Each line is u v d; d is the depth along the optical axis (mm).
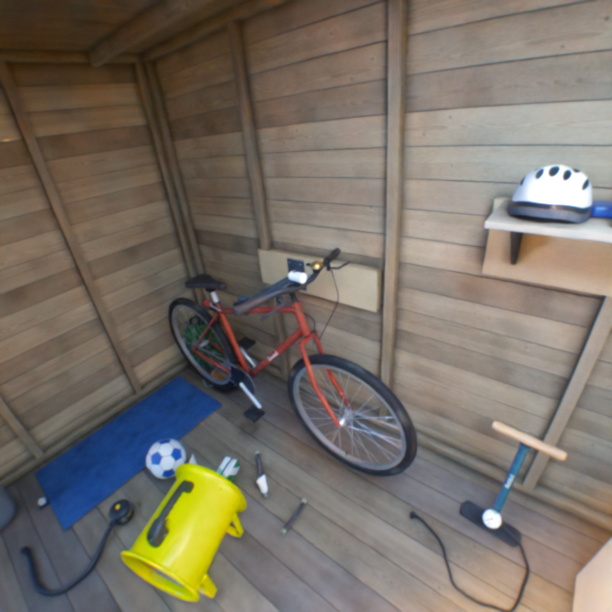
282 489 1711
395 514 1536
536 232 803
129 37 1377
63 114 1669
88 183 1860
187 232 2390
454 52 995
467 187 1161
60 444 2043
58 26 1243
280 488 1717
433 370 1628
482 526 1426
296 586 1313
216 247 2326
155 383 2525
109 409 2295
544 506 1471
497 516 1360
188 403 2328
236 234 2118
